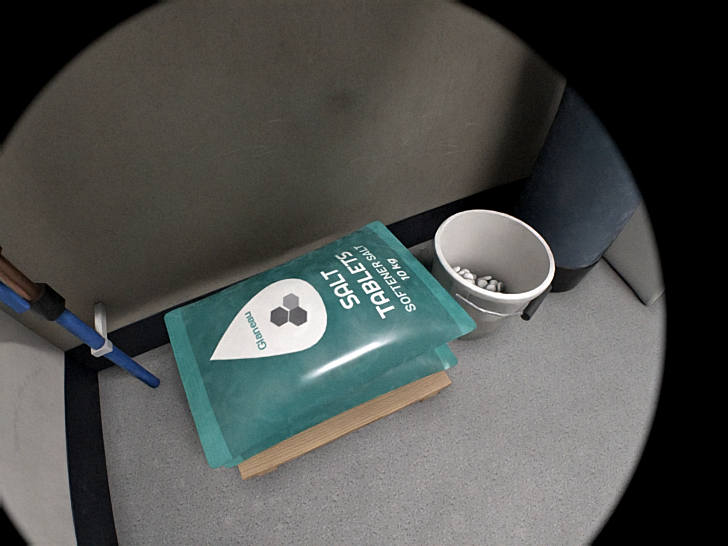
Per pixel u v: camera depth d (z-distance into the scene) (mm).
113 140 347
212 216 495
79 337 443
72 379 579
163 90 328
